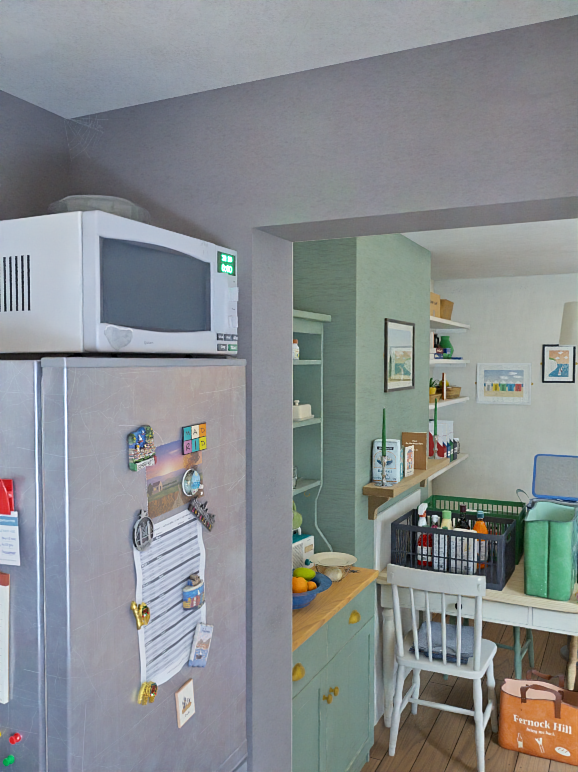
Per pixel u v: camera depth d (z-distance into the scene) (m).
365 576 2.884
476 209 1.456
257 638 1.719
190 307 1.437
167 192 1.758
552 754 3.012
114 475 1.120
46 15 1.328
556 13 1.318
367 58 1.510
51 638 1.048
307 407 2.974
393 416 3.528
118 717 1.141
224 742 1.455
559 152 1.345
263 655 1.750
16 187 1.742
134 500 1.168
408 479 3.303
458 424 5.609
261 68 1.567
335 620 2.561
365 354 3.121
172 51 1.482
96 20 1.347
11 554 1.070
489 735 3.220
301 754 2.323
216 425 1.402
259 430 1.707
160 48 1.468
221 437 1.421
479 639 2.867
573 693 3.123
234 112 1.663
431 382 4.945
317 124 1.568
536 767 2.966
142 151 1.788
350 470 3.042
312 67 1.561
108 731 1.119
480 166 1.412
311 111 1.574
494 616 3.051
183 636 1.308
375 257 3.221
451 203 1.441
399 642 3.027
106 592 1.108
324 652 2.469
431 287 5.576
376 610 3.286
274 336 1.772
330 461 3.083
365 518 3.164
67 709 1.040
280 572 1.830
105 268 1.190
